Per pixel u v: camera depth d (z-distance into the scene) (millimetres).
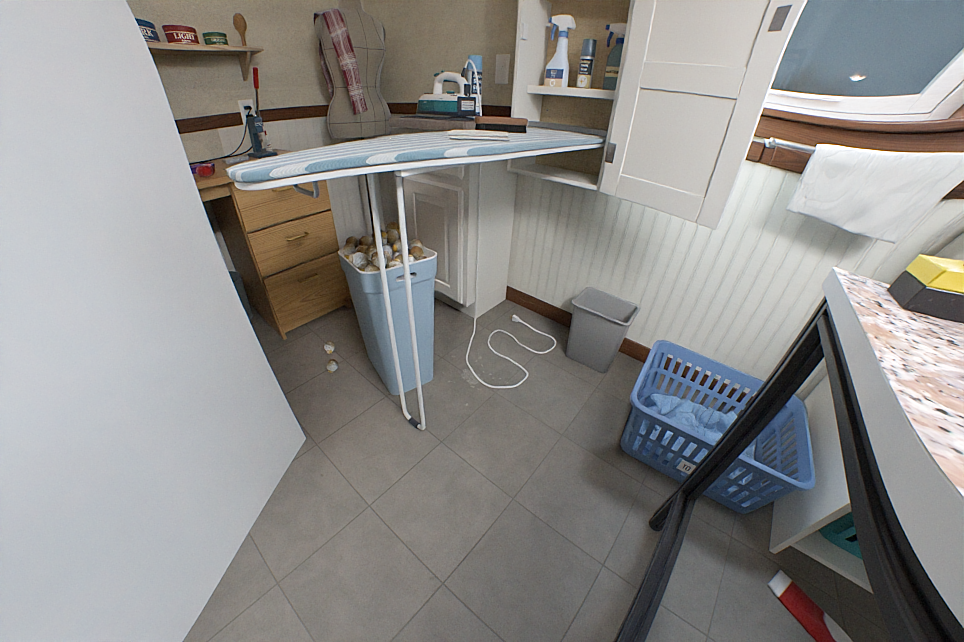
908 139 629
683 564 772
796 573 723
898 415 188
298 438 1021
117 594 462
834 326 356
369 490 936
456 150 585
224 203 1198
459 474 994
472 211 1308
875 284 369
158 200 492
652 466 1011
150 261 497
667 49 720
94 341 419
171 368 563
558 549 819
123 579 470
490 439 1103
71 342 388
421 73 1521
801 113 718
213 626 611
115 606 461
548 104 1205
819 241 836
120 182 424
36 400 357
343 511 878
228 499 727
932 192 596
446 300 1771
